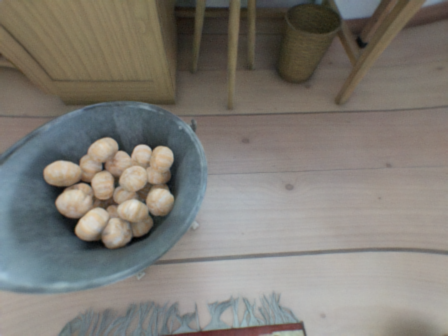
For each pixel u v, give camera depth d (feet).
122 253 1.301
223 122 3.125
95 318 1.991
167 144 1.735
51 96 3.216
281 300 2.107
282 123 3.158
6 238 1.281
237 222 2.445
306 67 3.272
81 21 2.164
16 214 1.374
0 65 3.420
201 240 2.338
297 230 2.431
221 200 2.561
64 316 2.012
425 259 2.362
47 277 1.174
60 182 1.528
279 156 2.886
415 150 3.014
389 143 3.057
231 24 2.421
